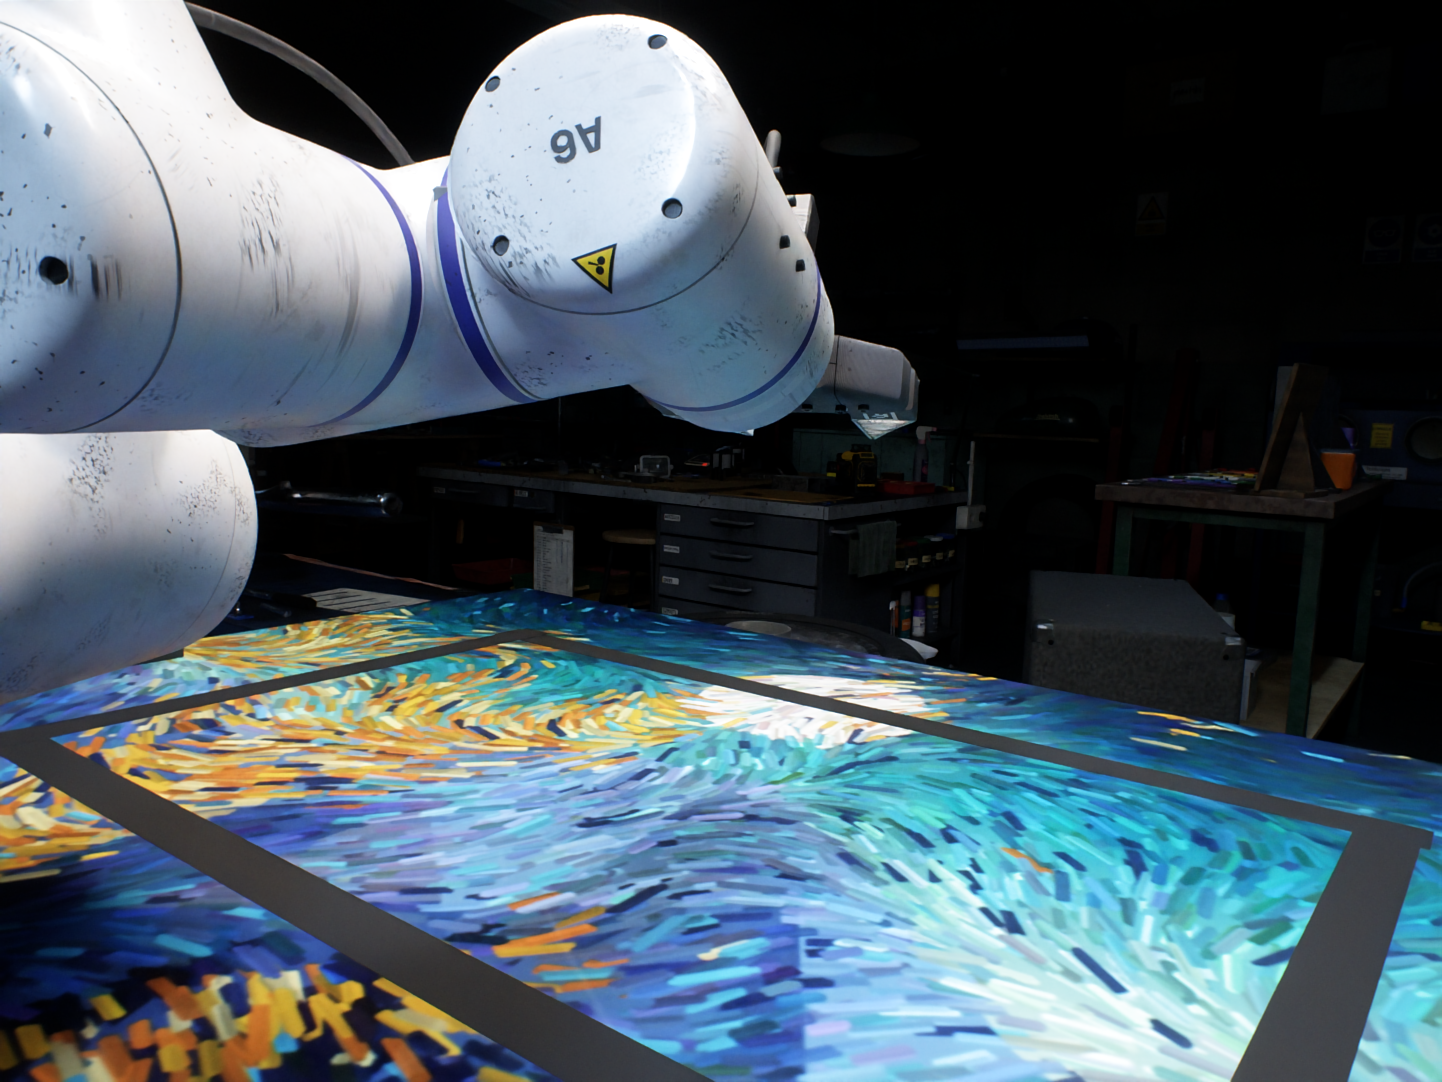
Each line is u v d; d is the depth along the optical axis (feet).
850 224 20.932
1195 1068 1.513
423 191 1.257
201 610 1.767
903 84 20.033
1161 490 8.535
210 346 0.922
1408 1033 1.616
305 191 1.026
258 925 1.827
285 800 2.381
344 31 22.559
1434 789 2.697
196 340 0.902
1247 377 16.920
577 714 3.094
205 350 0.919
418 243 1.216
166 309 0.855
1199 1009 1.663
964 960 1.787
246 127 1.001
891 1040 1.556
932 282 19.997
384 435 18.198
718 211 1.072
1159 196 17.483
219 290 0.902
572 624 4.306
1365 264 15.854
